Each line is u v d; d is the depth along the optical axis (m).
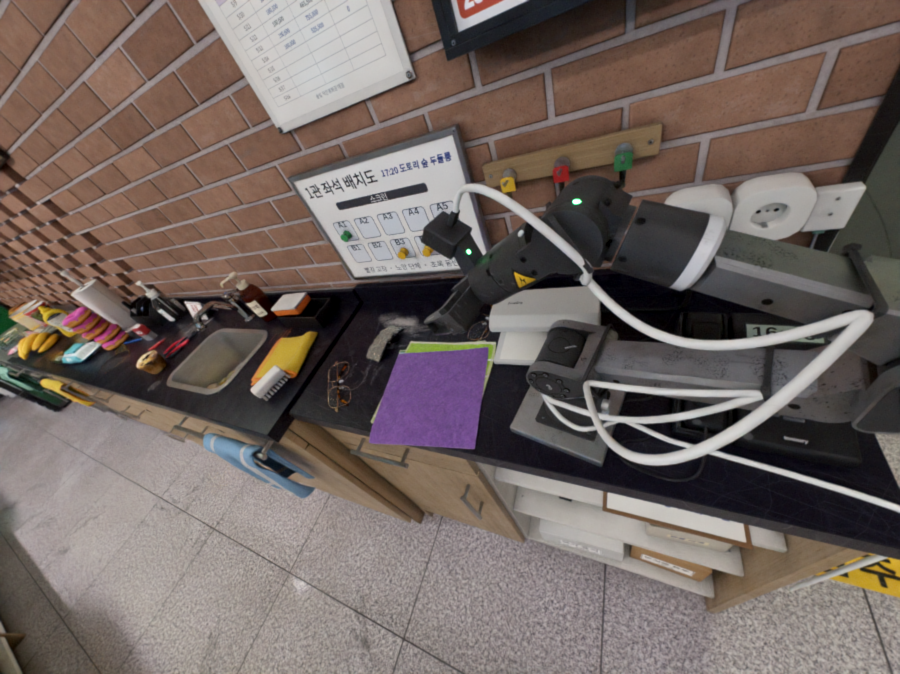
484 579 1.167
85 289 1.400
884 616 0.827
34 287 2.269
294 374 0.848
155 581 1.627
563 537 0.973
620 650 0.942
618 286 0.640
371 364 0.781
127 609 1.577
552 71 0.446
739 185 0.470
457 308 0.354
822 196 0.433
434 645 1.093
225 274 1.188
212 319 1.279
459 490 0.850
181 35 0.582
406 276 0.861
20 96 0.843
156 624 1.476
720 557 0.715
